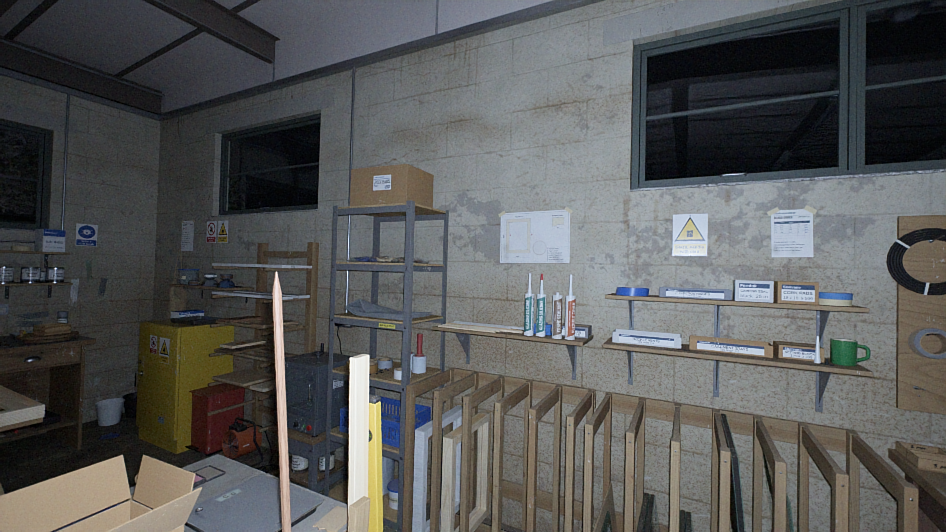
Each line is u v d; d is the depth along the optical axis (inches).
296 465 105.36
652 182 83.34
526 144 93.45
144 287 163.96
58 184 141.10
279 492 45.00
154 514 29.53
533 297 83.06
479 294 97.91
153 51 140.54
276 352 29.24
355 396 35.94
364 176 97.33
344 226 118.86
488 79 98.45
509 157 95.32
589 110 87.05
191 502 32.24
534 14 91.48
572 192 88.23
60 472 113.36
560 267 88.97
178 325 130.66
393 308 109.74
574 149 88.30
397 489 92.50
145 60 145.03
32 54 134.96
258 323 113.00
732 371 73.81
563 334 82.73
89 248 148.67
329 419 97.90
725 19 75.99
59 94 141.00
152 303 166.51
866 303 65.68
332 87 122.76
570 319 78.97
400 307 108.67
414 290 106.73
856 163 68.75
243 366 138.52
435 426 80.76
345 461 110.59
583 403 75.91
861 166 68.42
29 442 131.27
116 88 154.90
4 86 129.64
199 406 125.78
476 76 100.01
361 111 117.09
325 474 97.99
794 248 70.08
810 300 64.01
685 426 77.02
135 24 126.25
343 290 118.32
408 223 88.74
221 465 53.01
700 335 76.31
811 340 68.76
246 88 142.15
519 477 91.93
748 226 73.33
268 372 132.50
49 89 138.78
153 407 130.96
